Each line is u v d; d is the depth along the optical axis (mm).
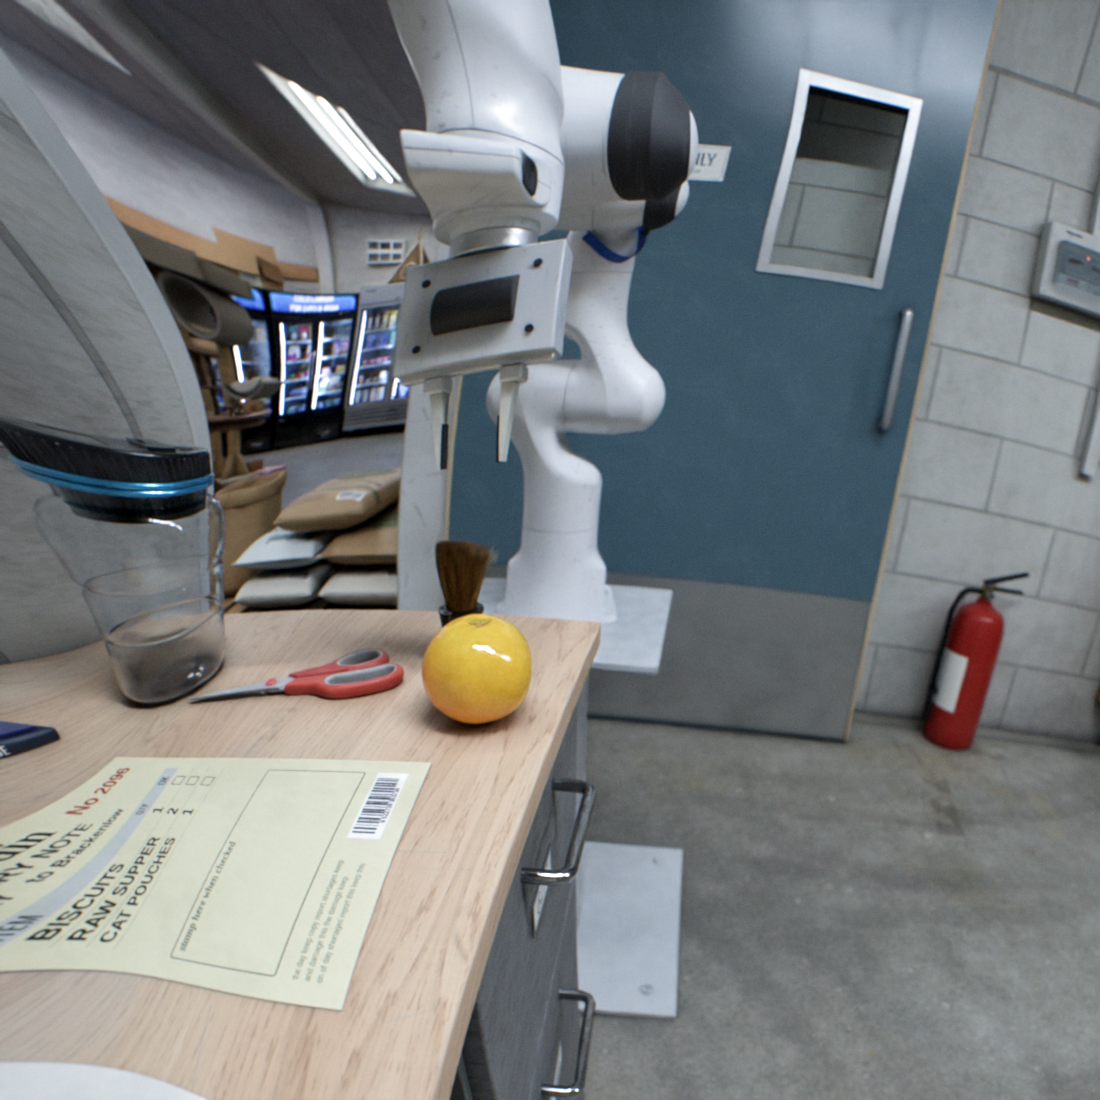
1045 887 1796
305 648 575
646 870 1586
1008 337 1820
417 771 447
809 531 1886
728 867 1662
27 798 336
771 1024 1315
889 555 2166
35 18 5538
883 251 1482
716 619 1991
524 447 939
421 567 1863
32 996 234
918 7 1150
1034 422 1967
